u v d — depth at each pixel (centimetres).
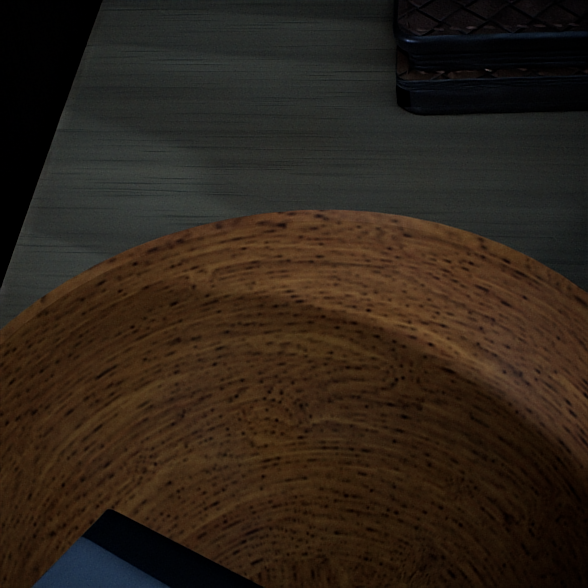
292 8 39.0
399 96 35.4
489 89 35.0
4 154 65.4
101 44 39.0
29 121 63.7
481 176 34.3
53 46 60.6
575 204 33.4
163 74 37.9
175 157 35.9
